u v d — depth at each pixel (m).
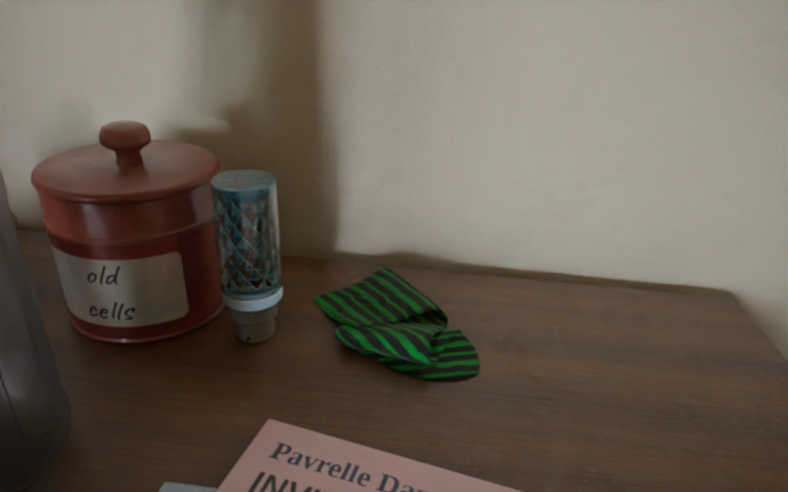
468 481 0.217
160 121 0.380
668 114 0.350
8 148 0.399
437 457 0.244
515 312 0.353
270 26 0.345
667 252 0.394
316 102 0.365
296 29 0.345
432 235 0.403
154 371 0.282
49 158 0.295
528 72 0.345
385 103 0.362
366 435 0.253
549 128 0.361
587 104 0.352
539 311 0.356
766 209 0.374
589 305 0.366
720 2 0.319
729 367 0.317
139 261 0.278
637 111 0.351
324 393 0.276
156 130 0.383
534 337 0.330
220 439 0.245
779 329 0.416
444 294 0.366
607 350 0.323
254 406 0.265
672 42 0.331
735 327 0.354
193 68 0.361
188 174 0.288
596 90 0.347
